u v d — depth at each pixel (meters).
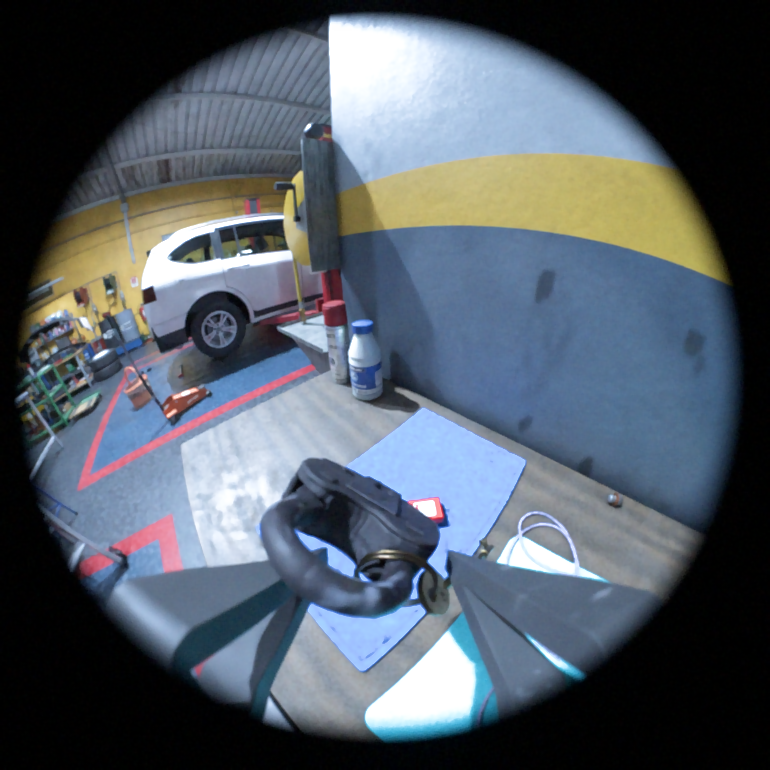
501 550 0.227
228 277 2.139
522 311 0.312
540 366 0.322
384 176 0.364
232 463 0.371
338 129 0.363
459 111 0.204
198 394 2.006
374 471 0.361
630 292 0.177
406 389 0.568
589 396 0.270
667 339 0.153
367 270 0.520
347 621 0.166
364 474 0.356
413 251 0.410
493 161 0.226
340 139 0.377
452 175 0.281
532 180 0.205
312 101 2.981
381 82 0.234
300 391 0.579
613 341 0.218
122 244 3.320
